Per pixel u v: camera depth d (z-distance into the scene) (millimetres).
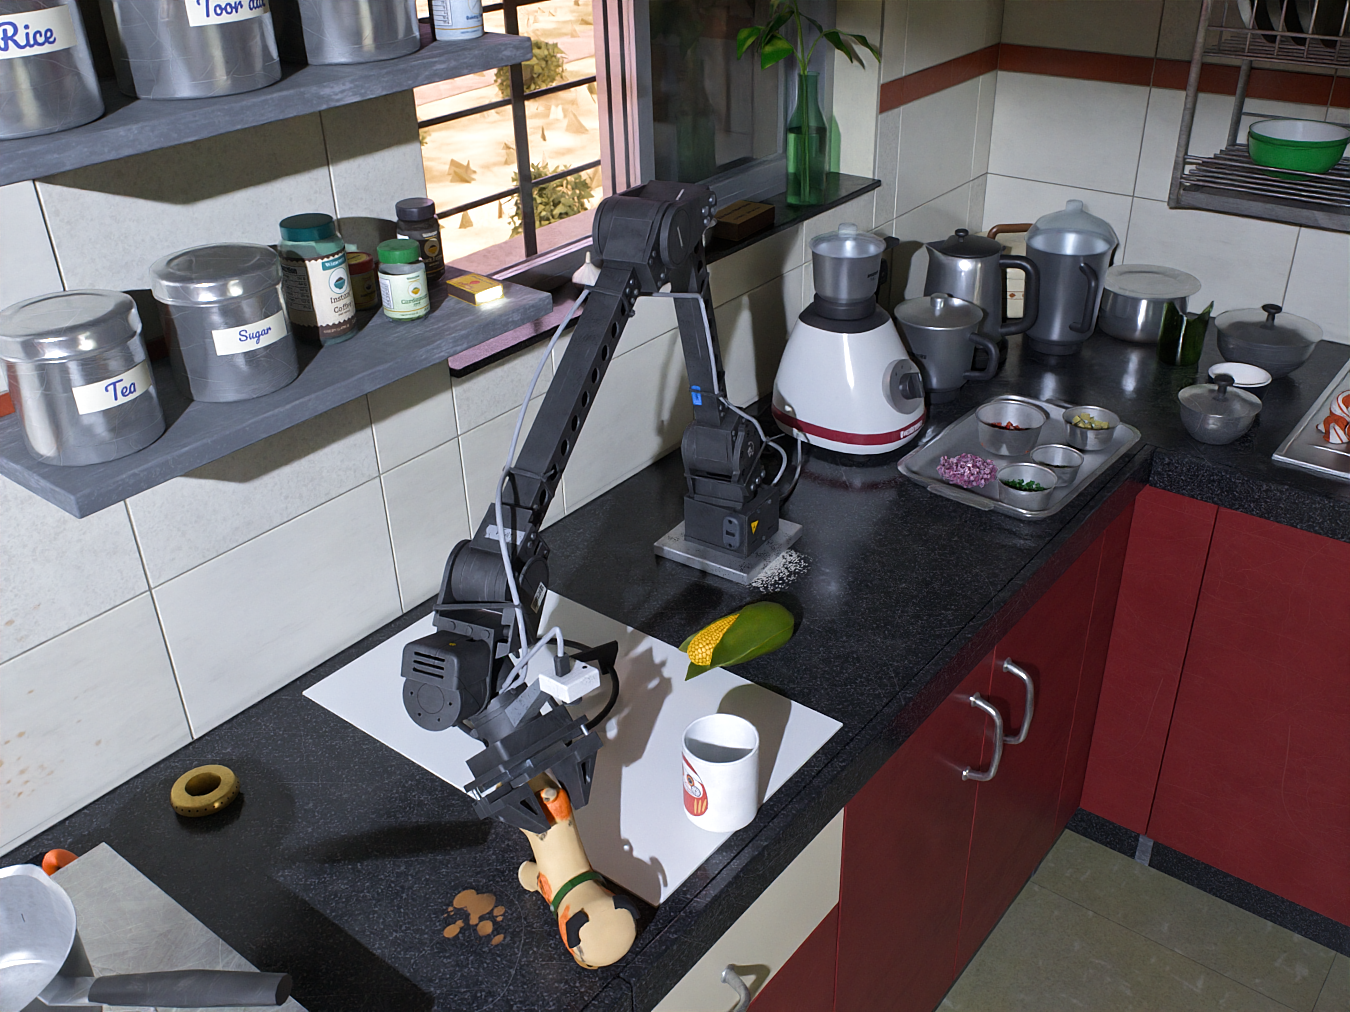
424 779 1316
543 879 1110
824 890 1430
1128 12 2231
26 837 1249
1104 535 1908
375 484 1476
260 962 1115
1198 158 1986
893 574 1630
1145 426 1977
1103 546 1919
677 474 1880
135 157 1130
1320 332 2089
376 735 1374
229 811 1282
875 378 1857
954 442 1941
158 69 979
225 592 1351
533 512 1119
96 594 1230
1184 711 2085
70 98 907
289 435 1356
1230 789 2091
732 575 1620
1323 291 2220
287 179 1260
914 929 1742
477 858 1217
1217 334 2141
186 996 807
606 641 1513
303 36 1093
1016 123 2444
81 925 1049
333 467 1418
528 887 1170
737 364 2012
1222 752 2071
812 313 1889
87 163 907
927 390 2050
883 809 1503
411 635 1535
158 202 1160
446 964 1108
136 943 1031
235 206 1224
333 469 1419
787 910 1362
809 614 1557
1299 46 1942
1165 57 2224
